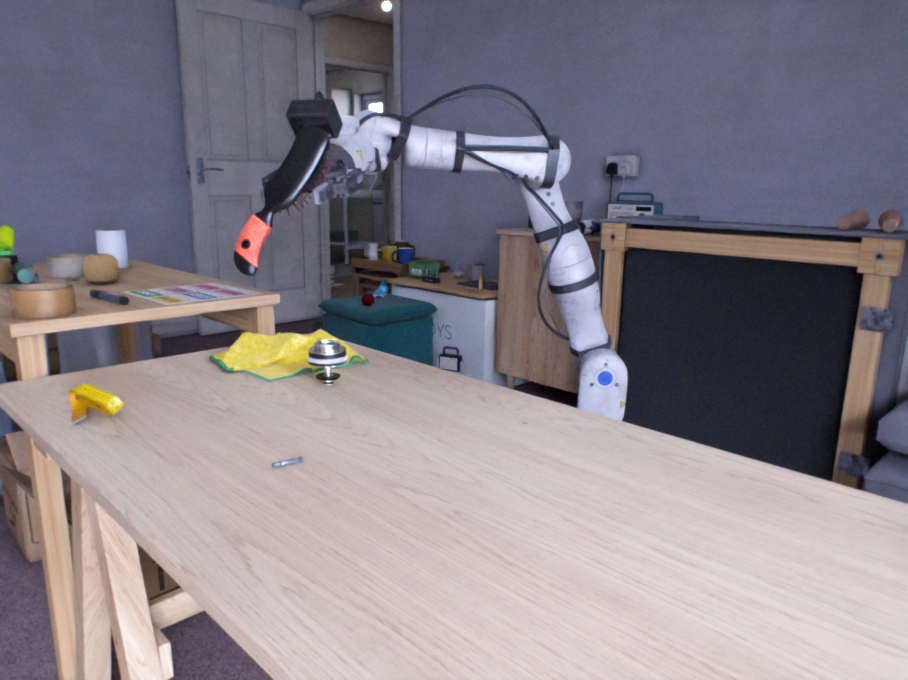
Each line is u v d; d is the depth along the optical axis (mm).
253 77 4222
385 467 785
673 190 2846
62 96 3645
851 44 2312
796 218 2520
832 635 500
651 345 2273
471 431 901
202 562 586
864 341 1796
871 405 1827
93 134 3779
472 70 3534
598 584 561
